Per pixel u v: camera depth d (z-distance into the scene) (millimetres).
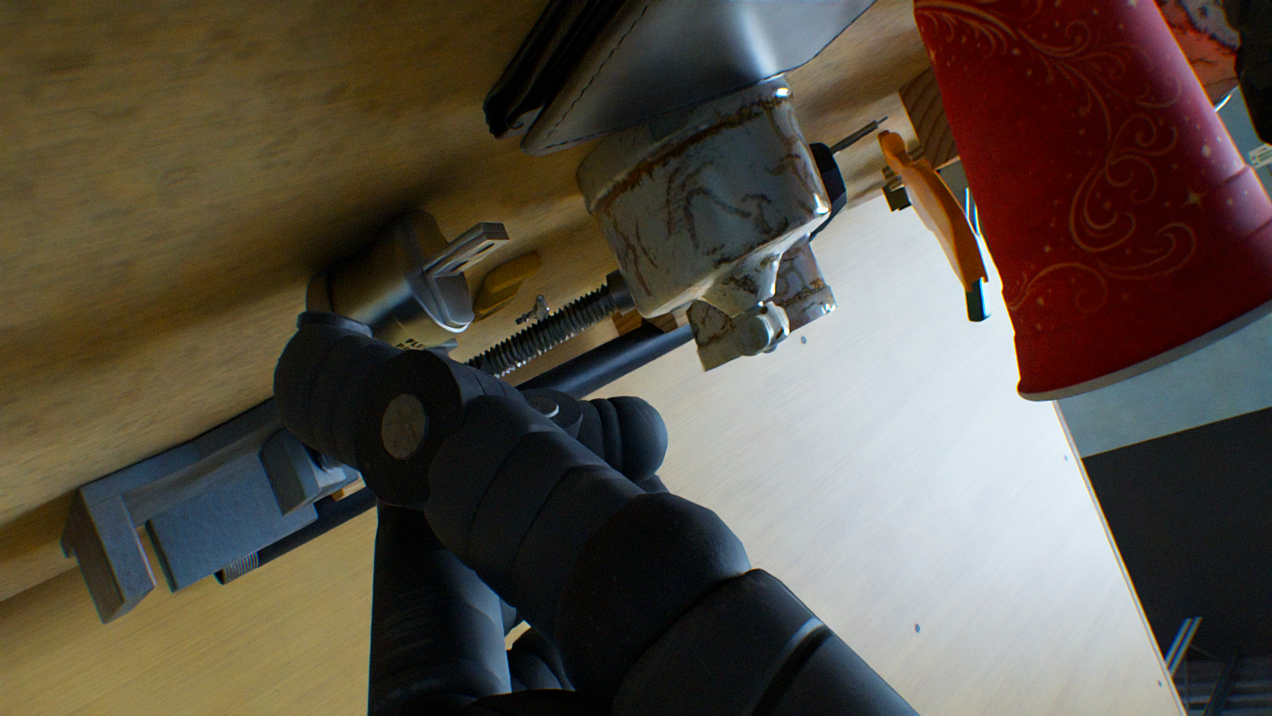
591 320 362
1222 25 252
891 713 78
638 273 253
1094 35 215
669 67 165
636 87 166
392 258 203
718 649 80
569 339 739
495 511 96
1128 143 213
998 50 226
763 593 85
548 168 243
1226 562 5825
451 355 479
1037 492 1103
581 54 154
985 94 231
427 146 183
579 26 148
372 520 601
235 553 420
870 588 876
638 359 683
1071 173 219
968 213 745
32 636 474
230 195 156
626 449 150
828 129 420
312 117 145
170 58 111
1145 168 212
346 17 123
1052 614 1053
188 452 332
